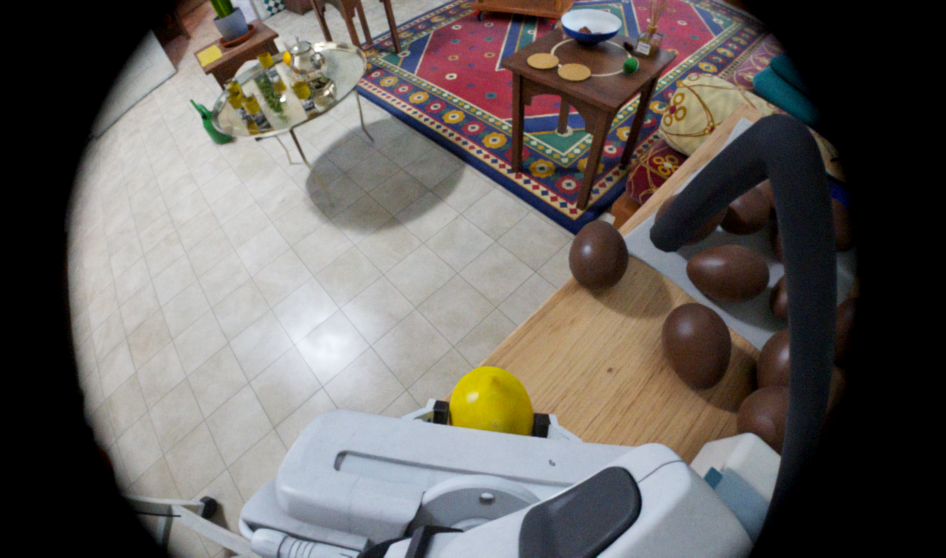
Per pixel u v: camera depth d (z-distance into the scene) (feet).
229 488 3.201
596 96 3.086
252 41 4.986
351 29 5.893
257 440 3.428
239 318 4.196
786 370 0.860
